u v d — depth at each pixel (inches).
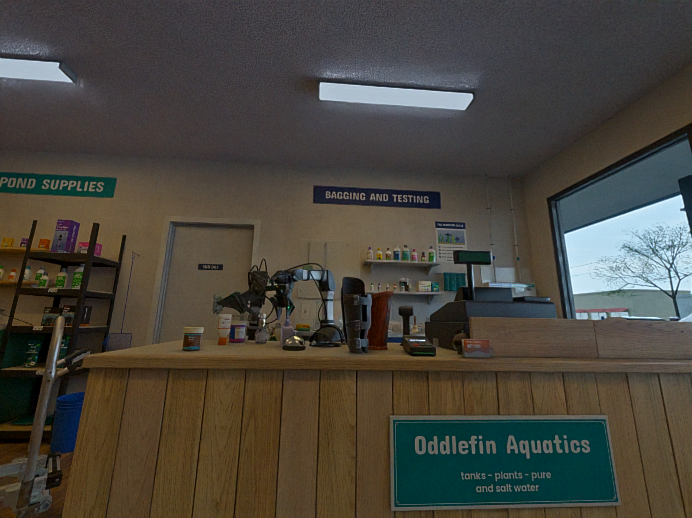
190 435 31.90
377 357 35.10
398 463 32.48
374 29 70.26
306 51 76.44
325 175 133.77
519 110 96.10
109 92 92.04
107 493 30.21
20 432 90.45
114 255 119.59
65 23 70.38
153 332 114.29
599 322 40.01
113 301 115.24
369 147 118.57
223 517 30.53
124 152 126.02
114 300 115.79
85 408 31.65
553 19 67.07
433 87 87.37
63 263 116.62
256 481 31.45
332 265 124.61
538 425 34.40
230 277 124.17
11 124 108.78
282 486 31.51
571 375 36.22
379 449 32.95
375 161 128.99
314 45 74.70
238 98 93.42
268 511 30.96
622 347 39.52
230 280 123.91
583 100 91.22
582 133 107.05
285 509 31.09
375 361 33.89
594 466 33.91
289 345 40.59
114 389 32.23
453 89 87.96
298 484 31.66
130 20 69.34
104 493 30.19
